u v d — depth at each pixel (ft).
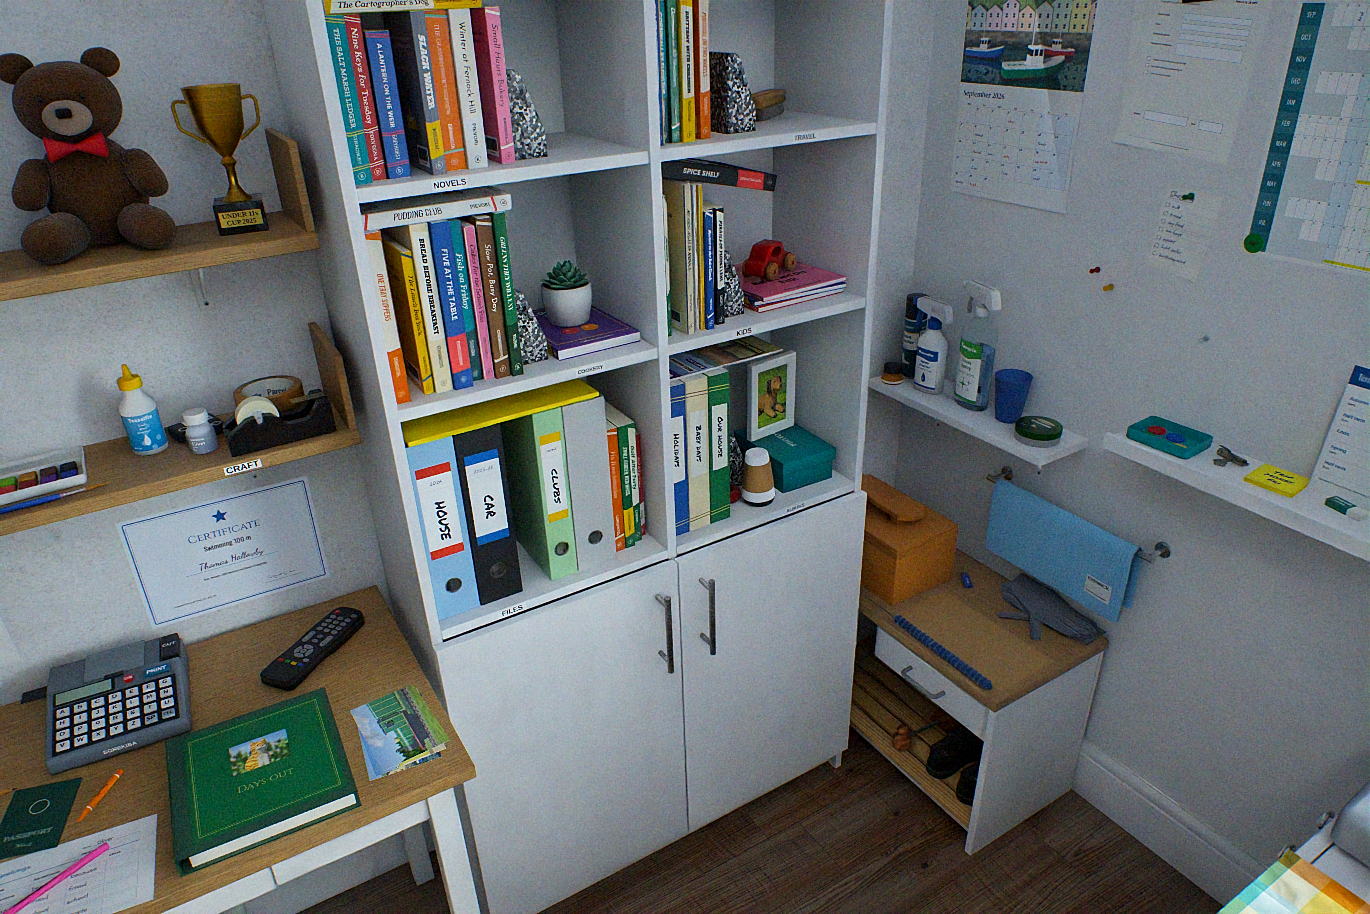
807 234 5.731
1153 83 5.003
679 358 5.360
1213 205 4.905
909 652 6.366
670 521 5.274
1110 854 6.401
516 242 5.134
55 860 3.769
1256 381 4.961
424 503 4.492
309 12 3.348
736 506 5.771
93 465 4.236
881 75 4.837
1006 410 6.209
